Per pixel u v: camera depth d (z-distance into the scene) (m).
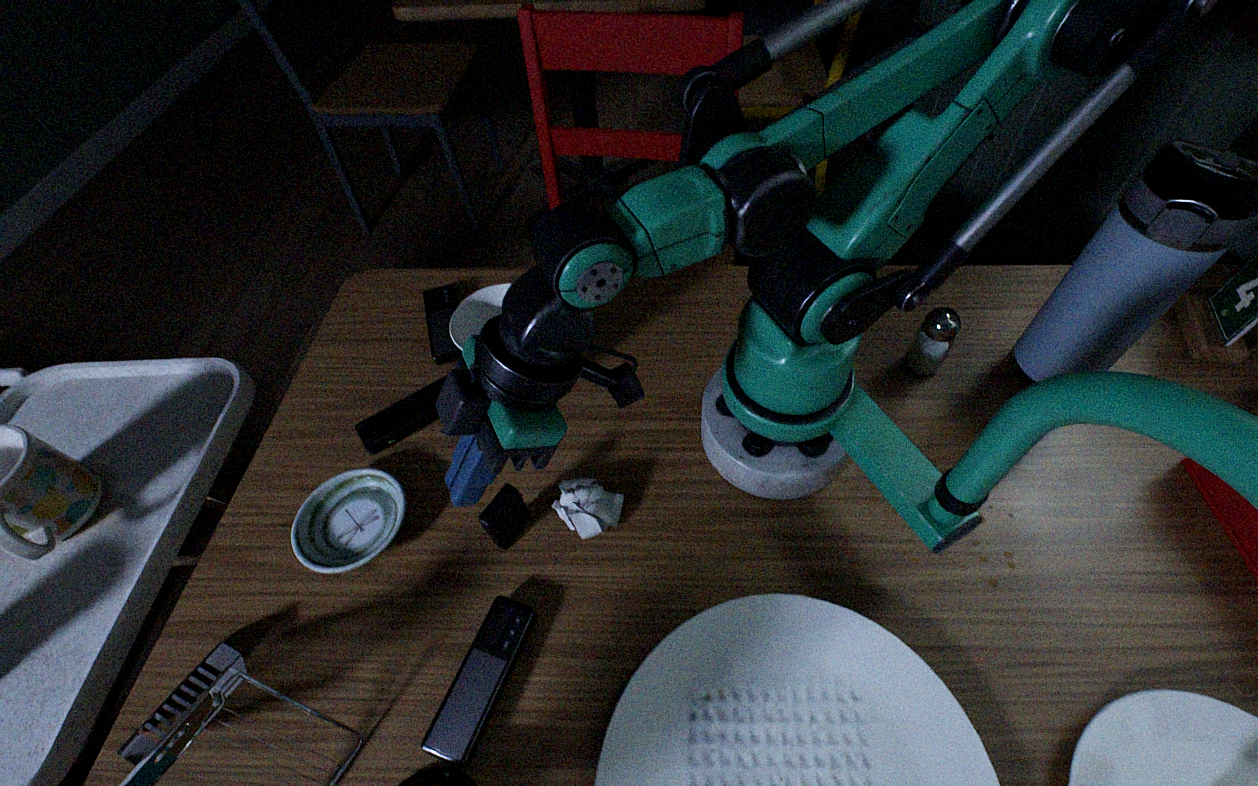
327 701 0.431
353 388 0.612
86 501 0.517
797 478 0.488
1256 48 0.725
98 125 2.222
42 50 2.023
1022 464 0.540
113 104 2.281
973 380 0.601
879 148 0.357
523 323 0.283
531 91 1.018
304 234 1.956
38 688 0.444
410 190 2.099
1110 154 0.974
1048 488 0.525
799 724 0.410
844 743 0.402
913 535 0.501
